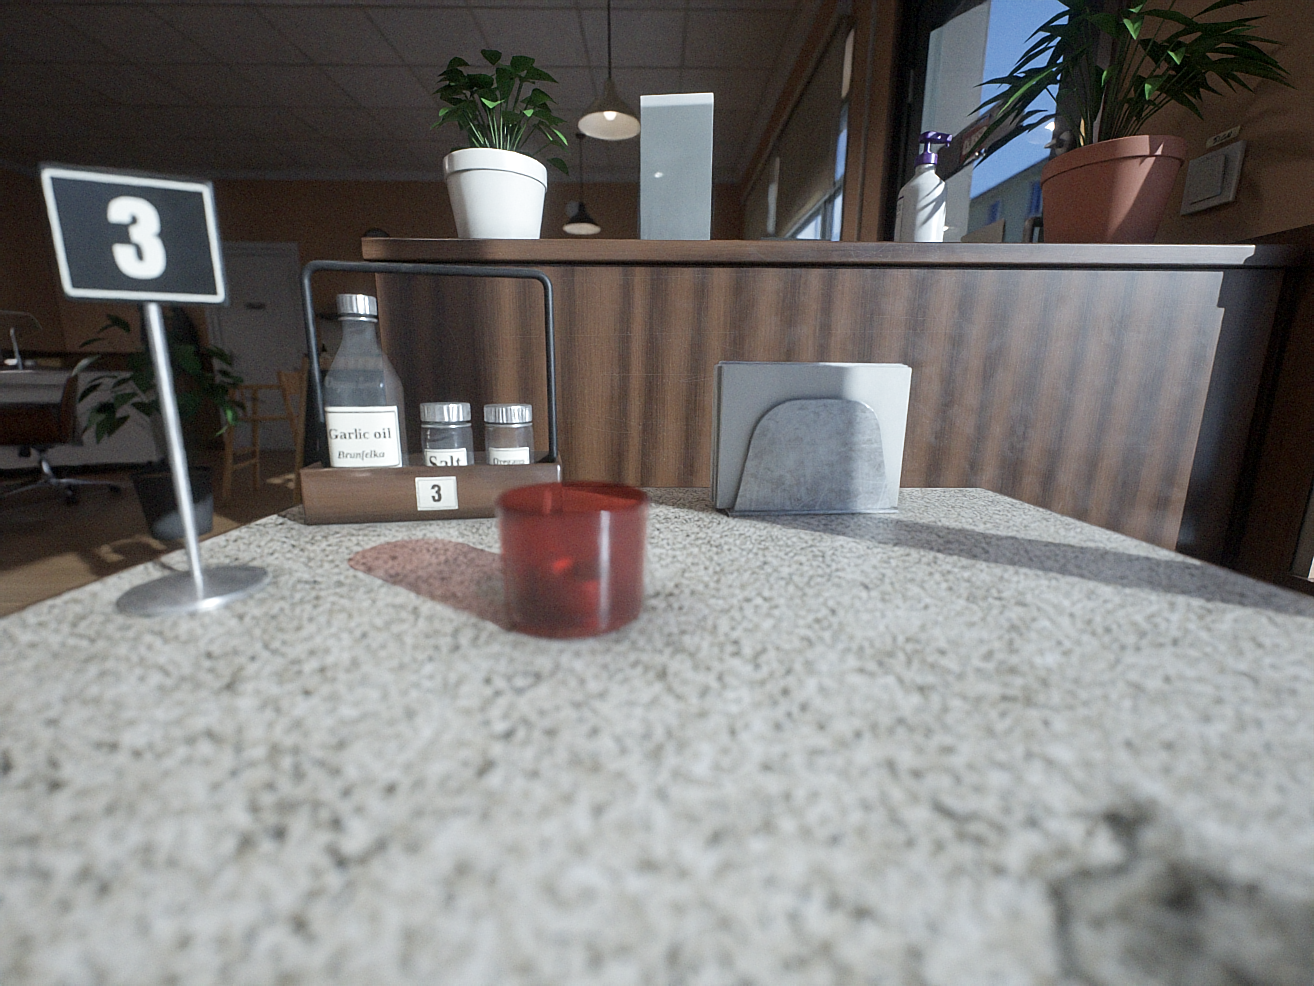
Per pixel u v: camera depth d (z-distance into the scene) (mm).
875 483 486
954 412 769
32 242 5617
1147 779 167
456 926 121
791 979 111
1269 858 139
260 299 5862
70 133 4727
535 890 130
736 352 752
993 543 401
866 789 162
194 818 150
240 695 207
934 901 127
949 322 744
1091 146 782
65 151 5117
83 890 129
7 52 3528
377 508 441
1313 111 740
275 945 117
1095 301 740
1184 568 351
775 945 117
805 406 466
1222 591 314
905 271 731
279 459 5556
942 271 731
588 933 120
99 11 3119
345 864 136
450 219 5699
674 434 774
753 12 3091
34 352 5621
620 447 777
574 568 287
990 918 124
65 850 139
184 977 110
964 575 336
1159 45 819
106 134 4744
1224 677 224
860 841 144
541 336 747
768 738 184
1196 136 900
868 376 473
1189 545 809
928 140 877
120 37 3361
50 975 111
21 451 3611
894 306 740
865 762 173
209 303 281
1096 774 169
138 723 190
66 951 115
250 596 298
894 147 2035
